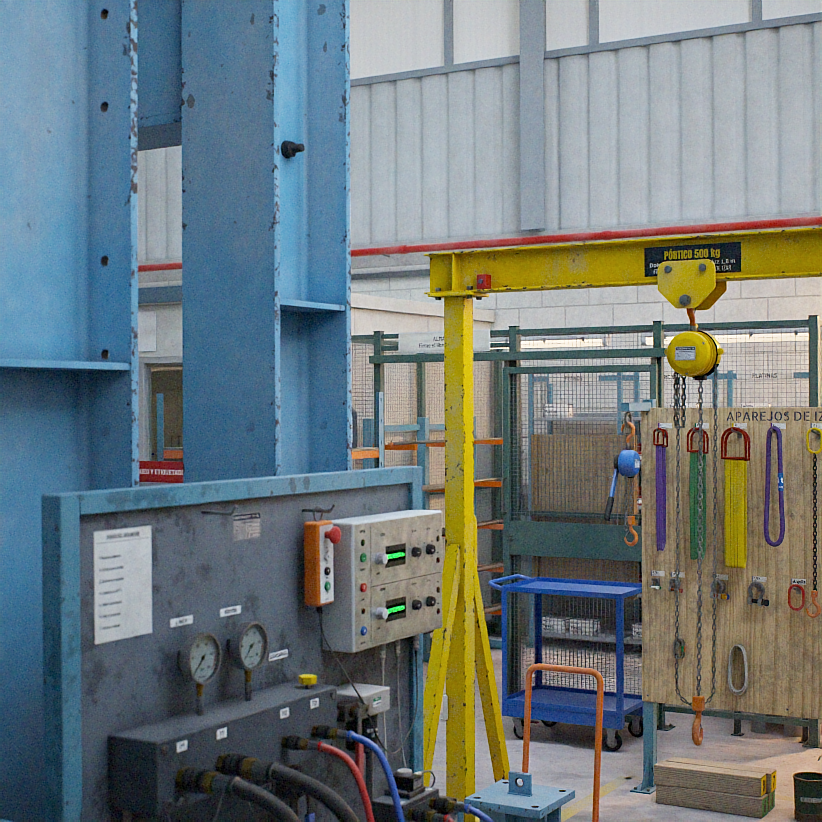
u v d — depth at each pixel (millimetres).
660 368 7830
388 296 11699
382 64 11844
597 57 10787
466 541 5134
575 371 8049
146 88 3637
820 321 7485
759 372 9657
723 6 10322
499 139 11265
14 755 2833
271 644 3077
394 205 11775
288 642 3132
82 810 2568
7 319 2822
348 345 3660
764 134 10123
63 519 2511
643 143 10632
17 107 2845
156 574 2749
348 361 3660
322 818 3246
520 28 10880
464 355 5124
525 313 11052
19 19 2848
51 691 2520
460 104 11406
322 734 2973
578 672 5322
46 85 2915
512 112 11165
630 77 10650
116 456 2964
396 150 11761
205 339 3490
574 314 10837
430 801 3115
